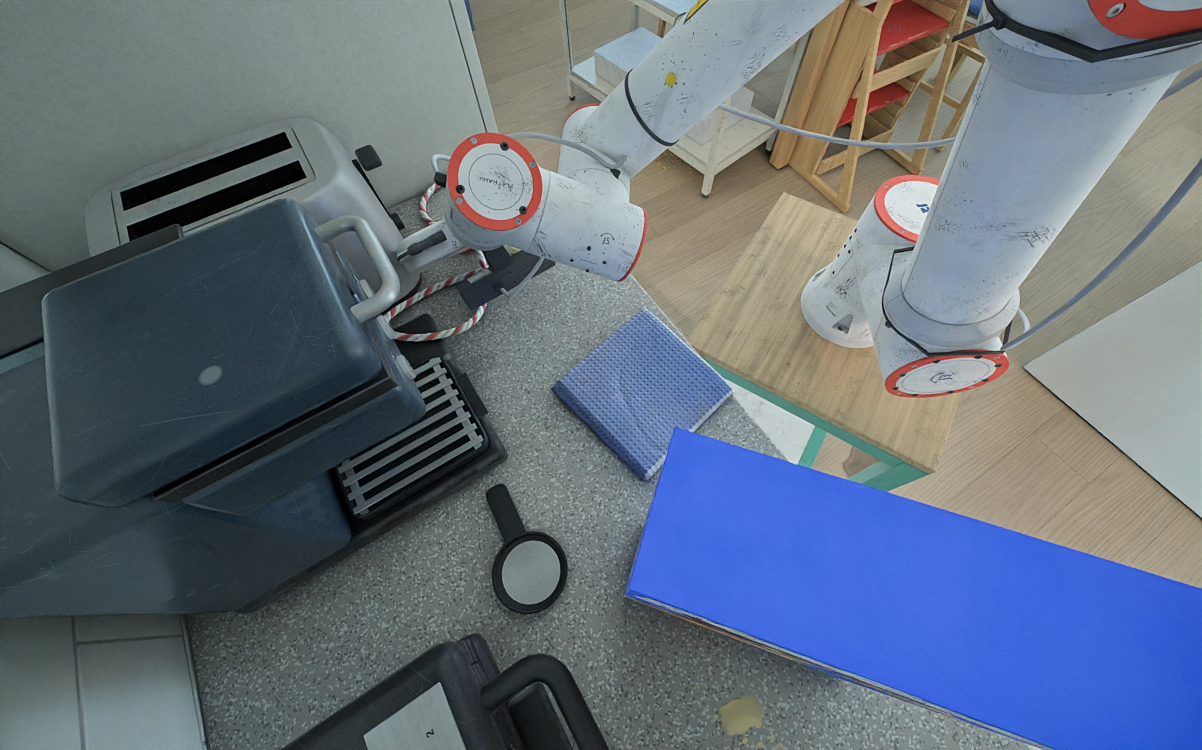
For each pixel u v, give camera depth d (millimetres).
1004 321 442
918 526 187
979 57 2066
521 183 392
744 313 741
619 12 2664
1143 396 1298
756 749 398
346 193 477
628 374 555
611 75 2061
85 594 287
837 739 400
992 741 397
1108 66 226
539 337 596
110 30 427
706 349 712
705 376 552
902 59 1815
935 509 190
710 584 179
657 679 423
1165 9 199
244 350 257
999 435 1454
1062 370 1449
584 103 2281
